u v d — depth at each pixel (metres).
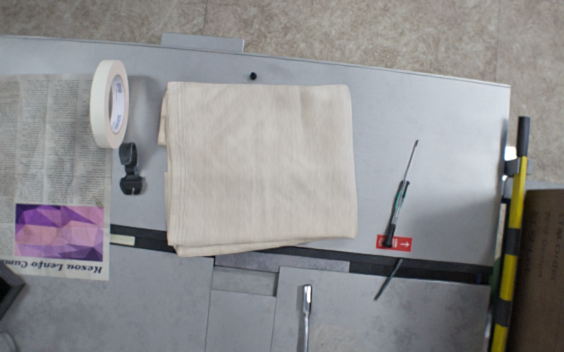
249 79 0.857
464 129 0.853
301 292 0.846
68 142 0.855
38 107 0.857
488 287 0.845
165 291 0.847
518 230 0.803
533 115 1.604
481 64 1.610
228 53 0.859
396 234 0.848
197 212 0.835
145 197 0.852
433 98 0.855
